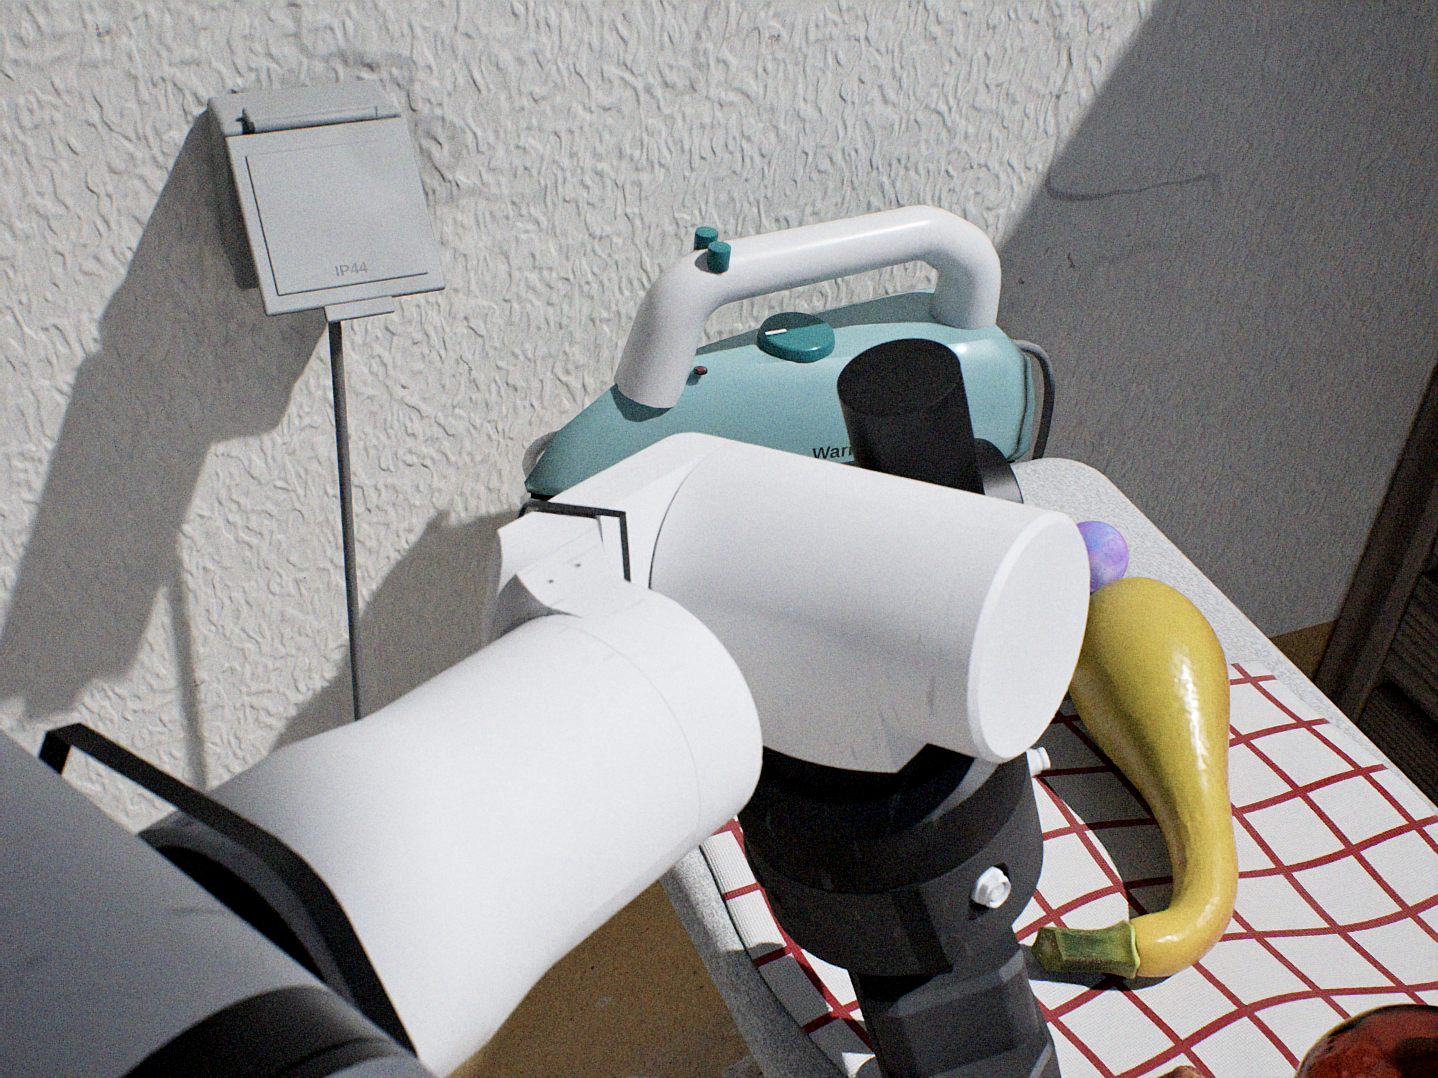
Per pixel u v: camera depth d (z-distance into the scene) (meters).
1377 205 1.205
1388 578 1.430
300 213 0.795
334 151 0.804
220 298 0.895
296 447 0.968
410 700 0.365
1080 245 1.115
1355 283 1.246
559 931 0.352
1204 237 1.156
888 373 0.483
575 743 0.360
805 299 1.051
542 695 0.365
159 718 1.047
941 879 0.494
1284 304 1.229
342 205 0.802
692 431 0.922
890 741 0.449
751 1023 0.679
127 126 0.821
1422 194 1.217
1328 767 0.799
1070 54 1.019
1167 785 0.734
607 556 0.451
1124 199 1.106
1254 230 1.171
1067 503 0.946
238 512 0.979
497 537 0.435
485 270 0.948
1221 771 0.736
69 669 0.998
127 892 0.258
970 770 0.482
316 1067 0.237
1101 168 1.082
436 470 1.017
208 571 0.996
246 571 1.006
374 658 1.087
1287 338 1.252
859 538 0.437
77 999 0.237
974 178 1.046
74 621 0.979
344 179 0.804
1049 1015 0.681
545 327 0.987
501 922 0.331
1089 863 0.744
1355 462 1.377
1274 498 1.363
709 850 0.734
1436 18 1.120
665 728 0.376
